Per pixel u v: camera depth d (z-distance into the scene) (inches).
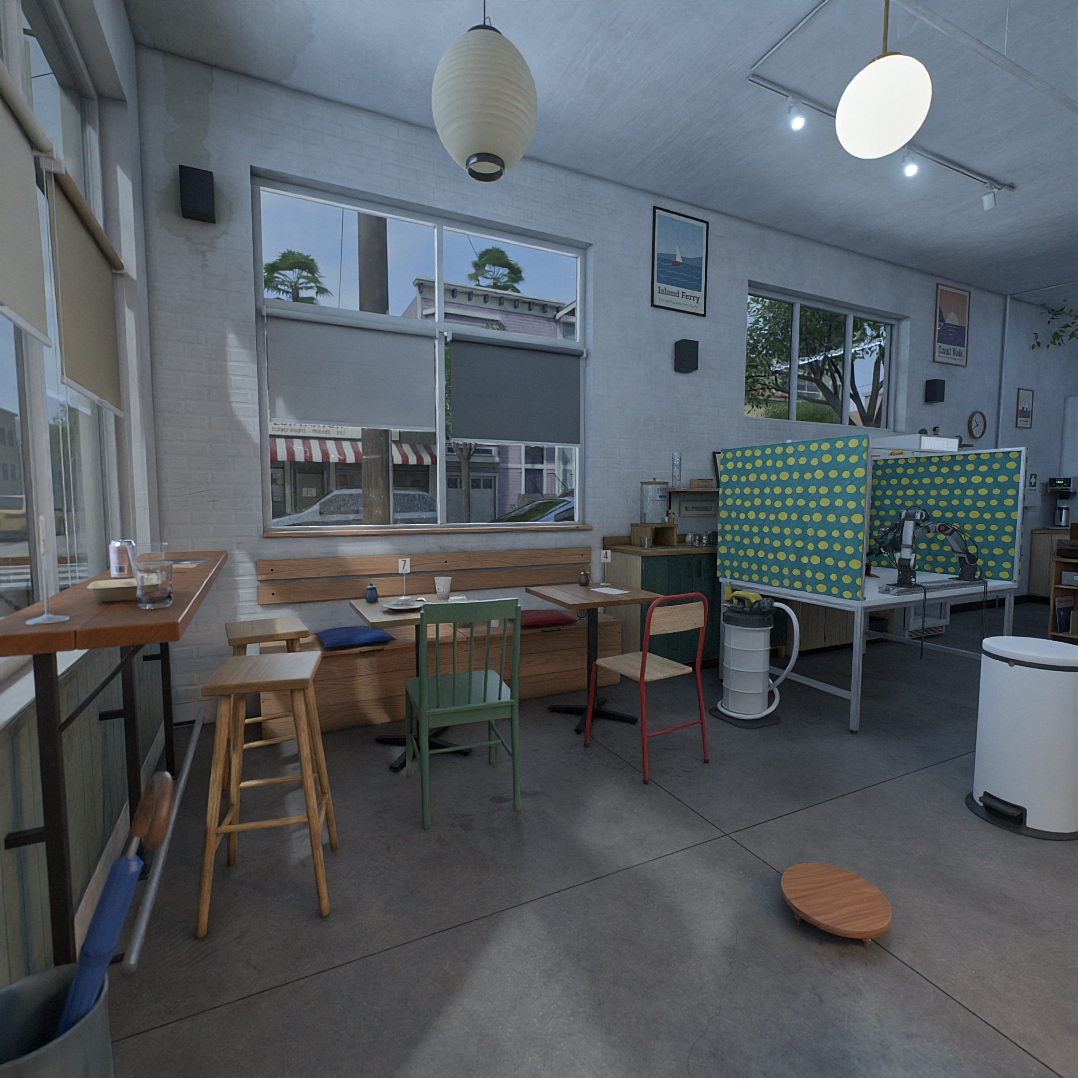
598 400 165.26
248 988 58.30
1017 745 86.49
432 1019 54.87
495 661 138.53
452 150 72.81
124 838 82.34
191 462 122.33
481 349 152.20
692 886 73.79
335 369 136.52
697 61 117.49
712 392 183.56
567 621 145.43
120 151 104.00
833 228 189.69
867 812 91.34
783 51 114.82
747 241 185.45
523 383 158.07
